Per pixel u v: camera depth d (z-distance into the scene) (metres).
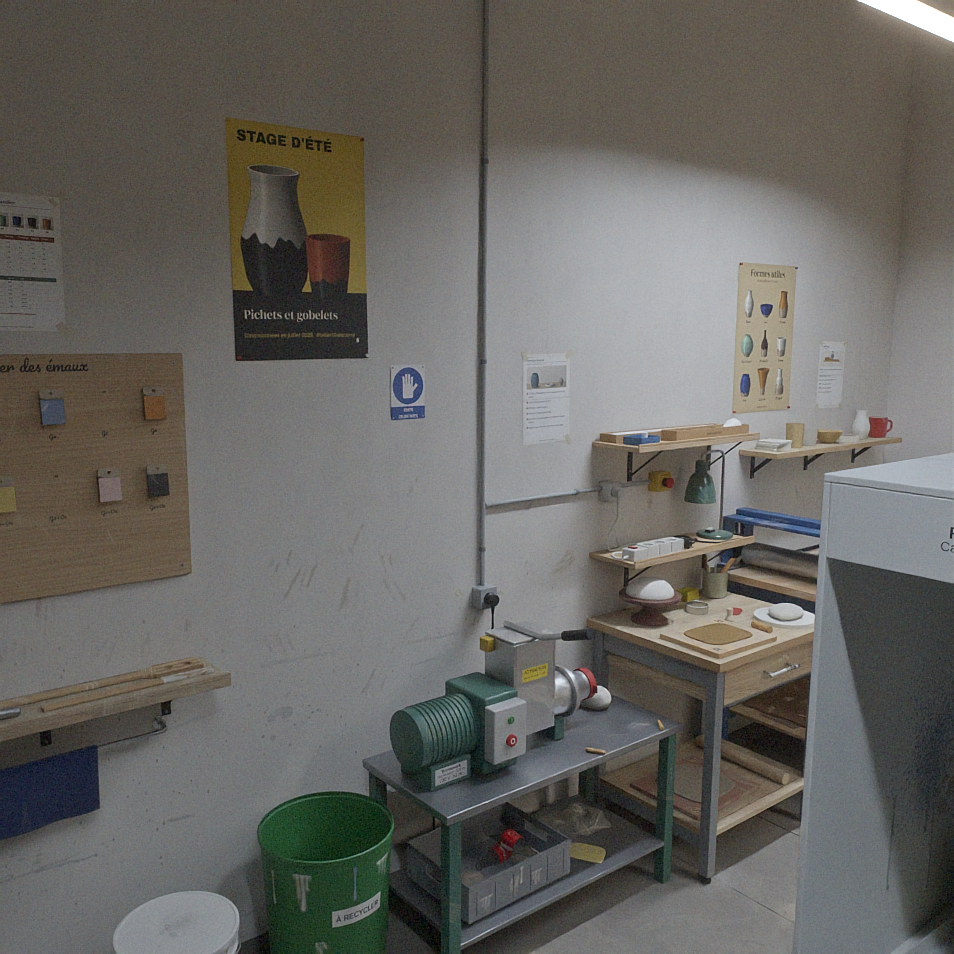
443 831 2.421
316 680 2.635
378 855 2.352
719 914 2.863
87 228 2.099
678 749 3.602
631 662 3.223
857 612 1.146
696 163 3.375
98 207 2.108
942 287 4.214
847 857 1.212
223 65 2.246
